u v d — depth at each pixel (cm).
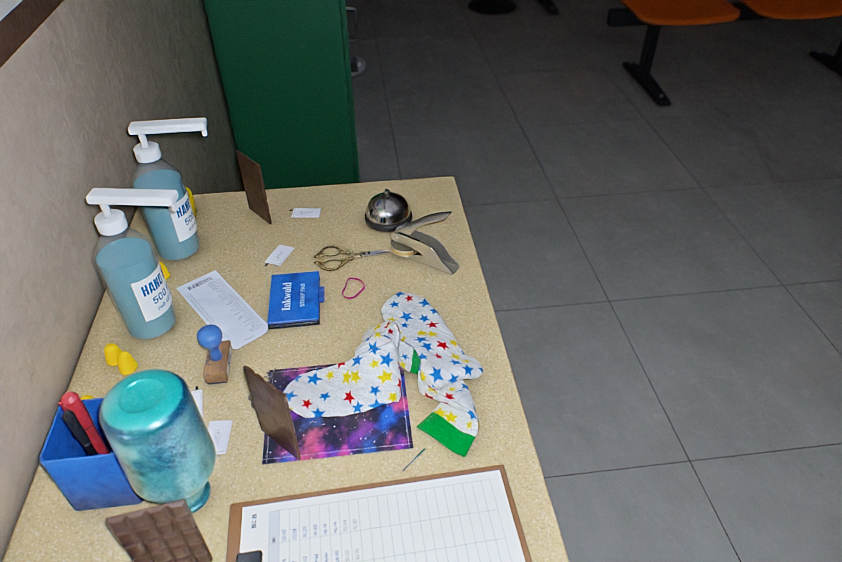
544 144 283.2
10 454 71.6
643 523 148.4
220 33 194.2
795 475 157.7
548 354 188.5
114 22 115.4
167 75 146.1
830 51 361.8
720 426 168.8
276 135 218.4
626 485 155.9
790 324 197.4
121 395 60.5
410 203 117.8
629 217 240.8
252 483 74.3
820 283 211.7
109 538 69.3
